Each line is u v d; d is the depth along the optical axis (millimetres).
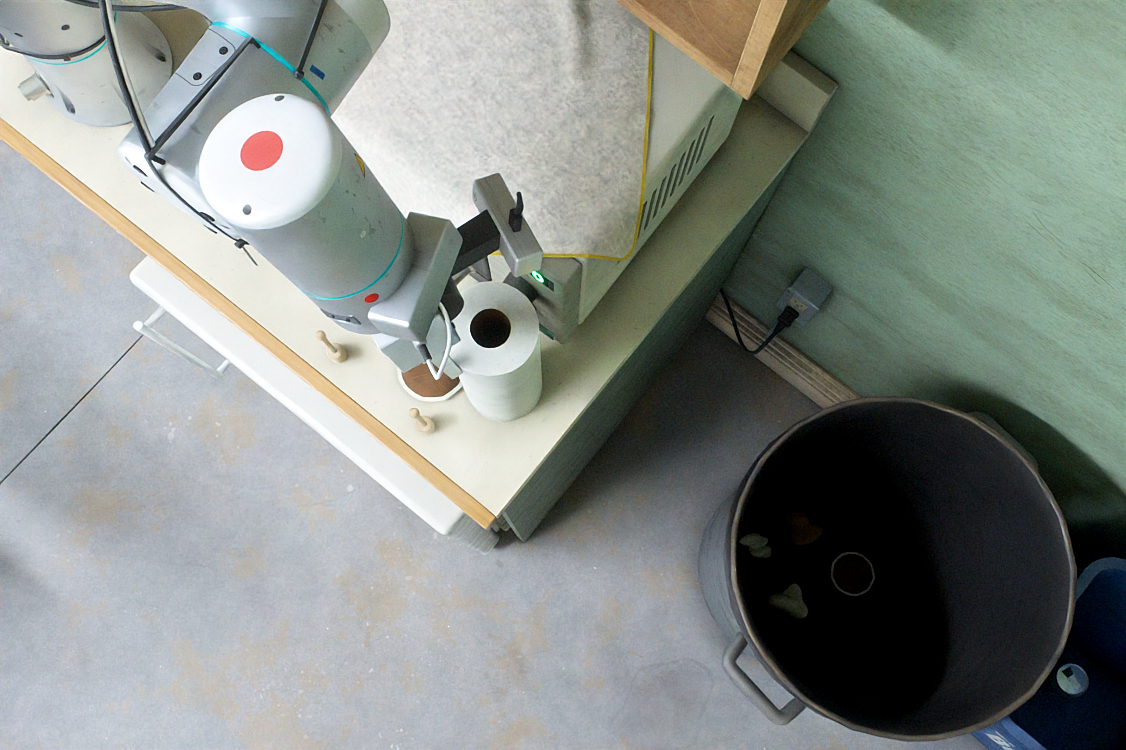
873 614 2136
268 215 682
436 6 1088
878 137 1303
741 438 2204
